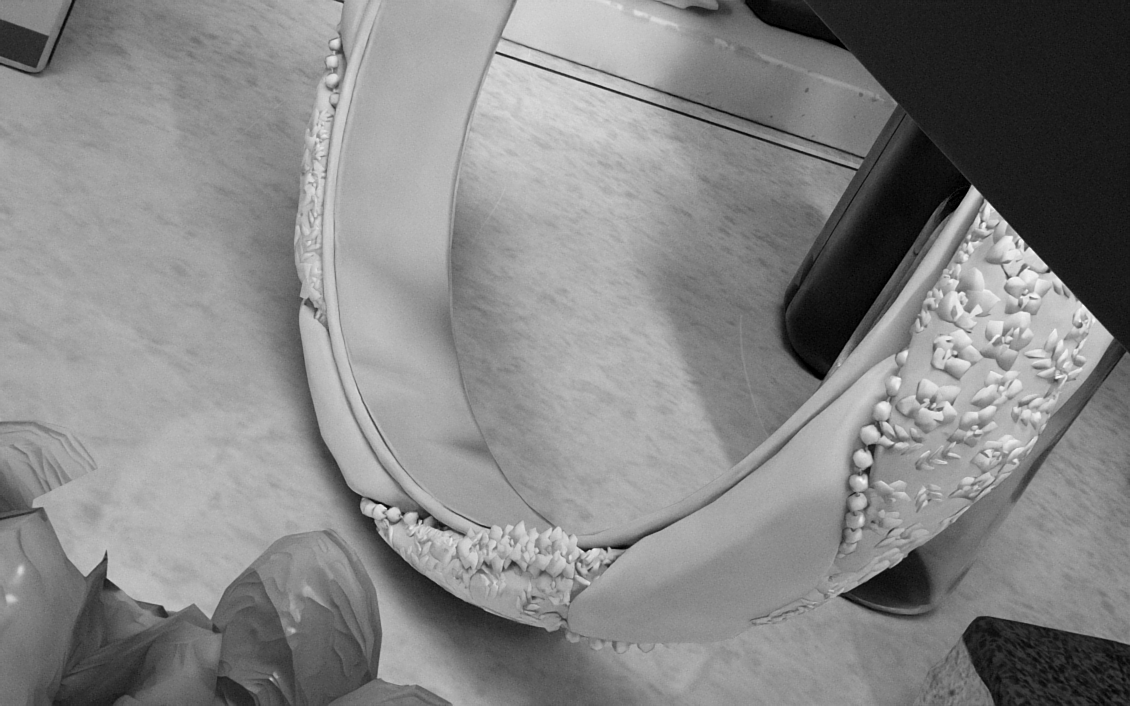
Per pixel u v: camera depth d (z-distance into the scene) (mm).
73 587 181
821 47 589
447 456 334
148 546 302
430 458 329
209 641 191
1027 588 422
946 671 347
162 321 351
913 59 67
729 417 421
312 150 355
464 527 305
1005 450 262
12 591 177
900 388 254
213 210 390
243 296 370
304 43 471
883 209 439
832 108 575
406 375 344
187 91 425
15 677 178
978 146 67
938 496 265
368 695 167
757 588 274
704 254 482
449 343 357
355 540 327
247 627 214
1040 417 262
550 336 413
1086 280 68
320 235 349
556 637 331
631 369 418
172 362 343
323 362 339
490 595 298
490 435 372
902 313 258
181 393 337
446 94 366
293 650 211
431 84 363
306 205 353
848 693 359
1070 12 63
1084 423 507
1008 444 262
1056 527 452
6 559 176
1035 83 65
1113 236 66
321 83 359
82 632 196
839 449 259
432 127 365
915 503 265
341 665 213
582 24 536
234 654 213
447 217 366
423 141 363
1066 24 63
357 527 330
